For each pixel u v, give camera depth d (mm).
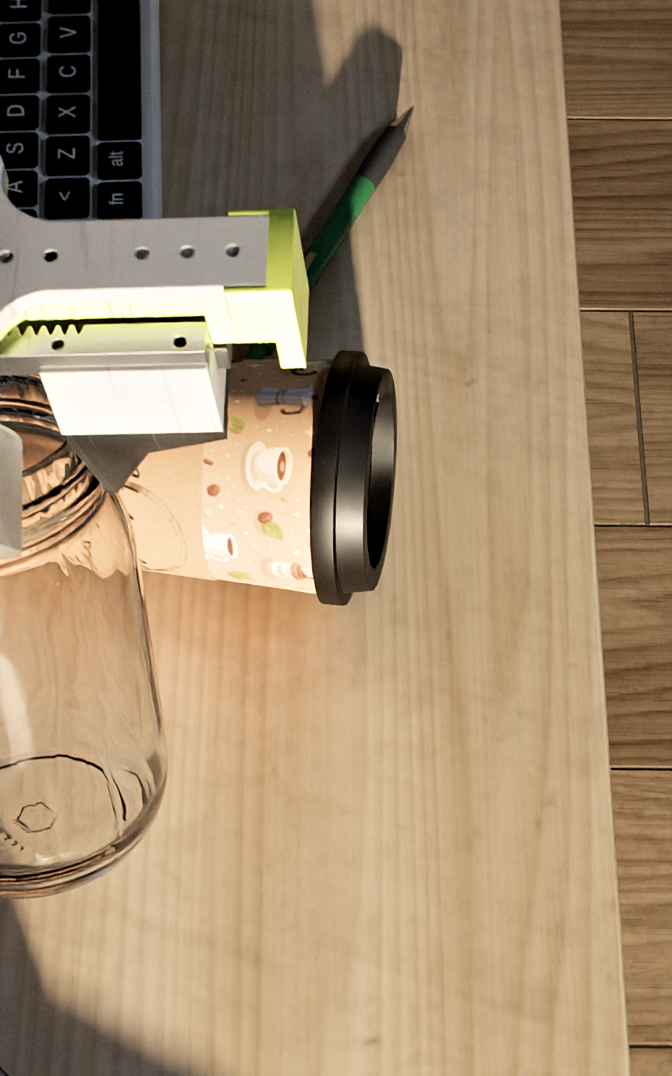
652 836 1656
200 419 602
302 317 592
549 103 1019
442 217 984
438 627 878
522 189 993
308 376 842
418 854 829
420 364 943
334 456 821
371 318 956
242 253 576
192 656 871
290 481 826
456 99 1020
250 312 578
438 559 894
